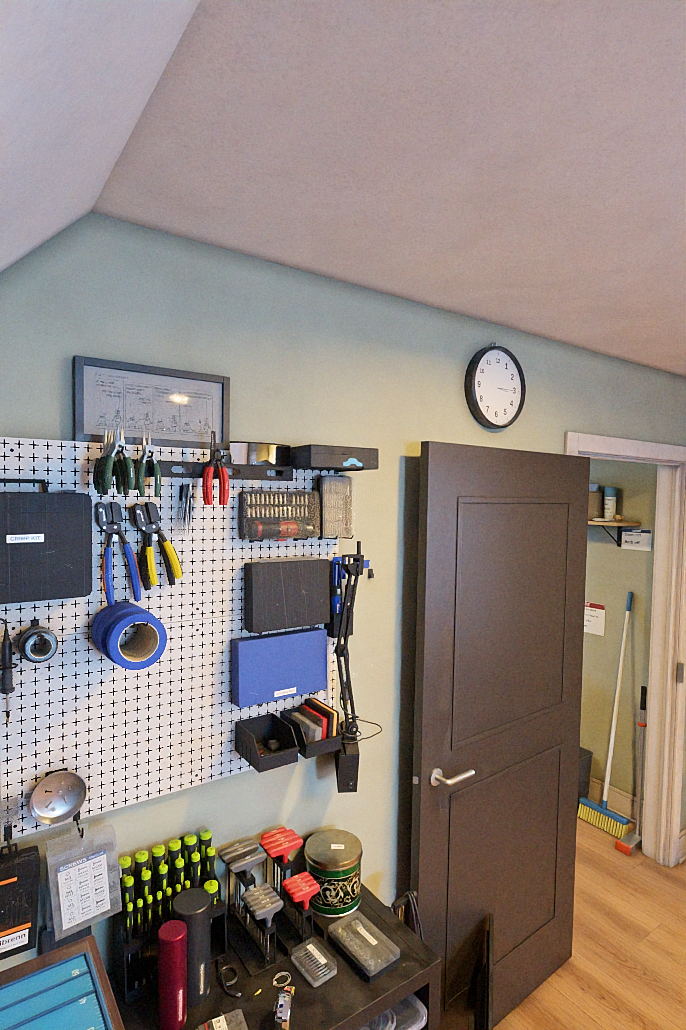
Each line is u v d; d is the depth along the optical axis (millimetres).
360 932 1363
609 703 3367
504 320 1892
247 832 1480
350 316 1591
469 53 751
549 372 2117
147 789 1302
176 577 1265
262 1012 1184
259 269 1426
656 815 2895
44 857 1205
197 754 1368
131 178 1067
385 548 1703
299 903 1373
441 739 1728
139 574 1241
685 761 2911
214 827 1426
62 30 524
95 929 1272
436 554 1676
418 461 1763
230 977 1268
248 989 1238
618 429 2405
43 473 1151
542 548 2014
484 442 1931
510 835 1974
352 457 1453
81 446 1189
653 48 737
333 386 1569
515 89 816
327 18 699
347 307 1584
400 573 1741
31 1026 684
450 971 1806
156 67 763
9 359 1126
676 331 1982
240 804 1465
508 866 1975
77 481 1188
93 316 1211
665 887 2700
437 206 1151
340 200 1134
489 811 1893
